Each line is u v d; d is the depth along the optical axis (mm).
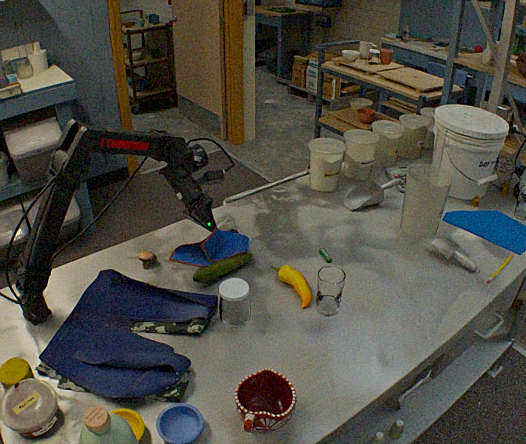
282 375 757
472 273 1088
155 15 4270
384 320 960
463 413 1690
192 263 1117
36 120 2310
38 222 828
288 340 914
